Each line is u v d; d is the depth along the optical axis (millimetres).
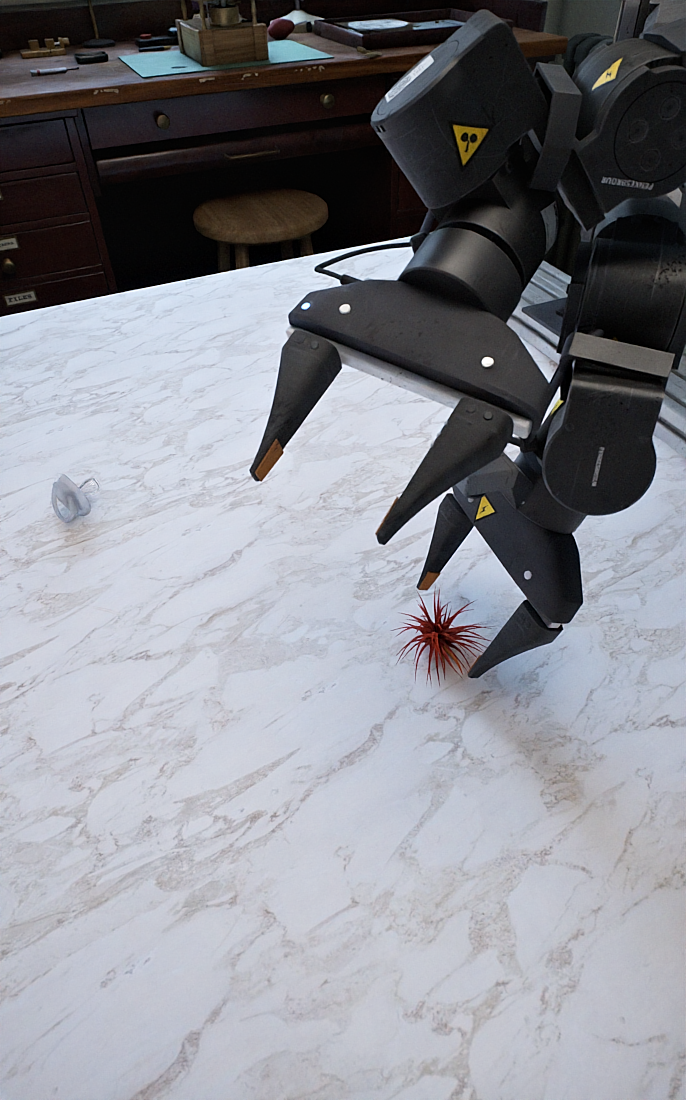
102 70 1456
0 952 402
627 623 570
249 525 668
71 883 430
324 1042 367
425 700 521
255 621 581
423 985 385
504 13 1774
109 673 546
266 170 2082
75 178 1451
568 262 2236
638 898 415
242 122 1510
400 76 1567
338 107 1568
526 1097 348
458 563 624
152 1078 357
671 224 390
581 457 373
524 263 359
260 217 1605
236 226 1570
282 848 443
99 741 502
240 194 1732
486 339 339
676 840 440
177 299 1043
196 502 695
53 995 386
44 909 419
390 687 530
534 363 334
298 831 451
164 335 959
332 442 764
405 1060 360
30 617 590
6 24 1646
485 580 609
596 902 414
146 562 635
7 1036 372
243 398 834
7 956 400
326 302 367
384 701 521
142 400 837
